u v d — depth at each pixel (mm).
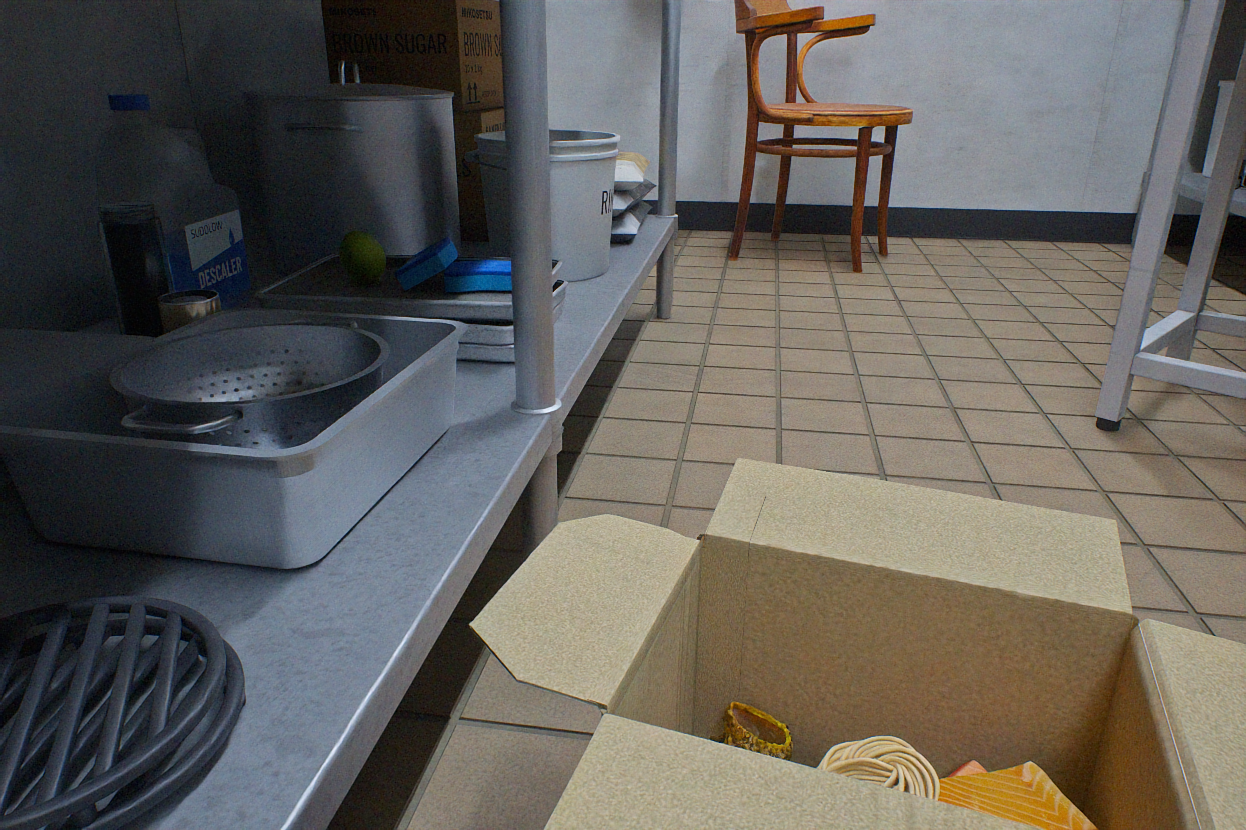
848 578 604
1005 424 1504
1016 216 2994
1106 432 1474
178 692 505
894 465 1350
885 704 629
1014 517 628
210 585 606
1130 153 2874
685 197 3155
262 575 618
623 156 1820
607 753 435
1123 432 1474
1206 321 1652
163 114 1364
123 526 629
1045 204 2972
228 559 624
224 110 1514
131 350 764
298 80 1743
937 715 618
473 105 1691
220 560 628
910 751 540
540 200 825
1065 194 2951
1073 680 573
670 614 573
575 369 1028
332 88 1338
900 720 630
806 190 3079
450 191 1459
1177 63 1276
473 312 1026
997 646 583
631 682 506
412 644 559
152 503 613
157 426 603
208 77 1466
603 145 1370
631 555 600
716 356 1839
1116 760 541
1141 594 1029
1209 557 1106
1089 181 2922
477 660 910
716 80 2994
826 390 1654
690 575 612
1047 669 577
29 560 635
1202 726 455
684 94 3027
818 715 653
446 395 828
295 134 1310
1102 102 2833
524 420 883
